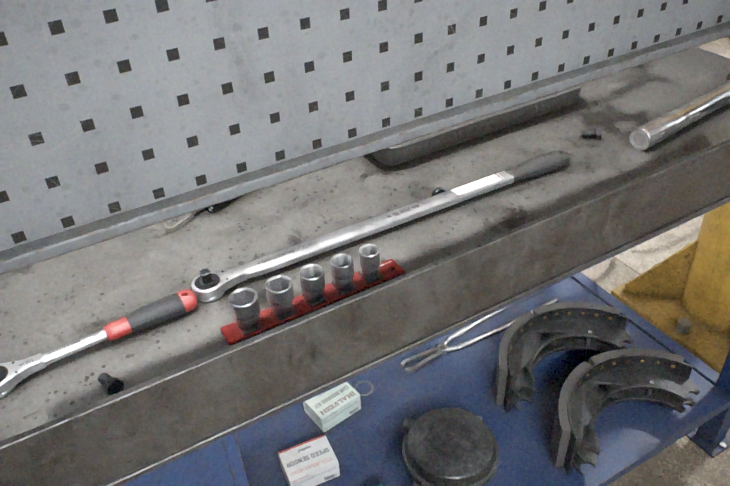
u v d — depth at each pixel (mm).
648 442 1476
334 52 589
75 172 527
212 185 592
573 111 1220
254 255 922
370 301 703
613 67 761
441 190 996
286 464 1420
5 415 718
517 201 996
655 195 879
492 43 674
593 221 837
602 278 2209
